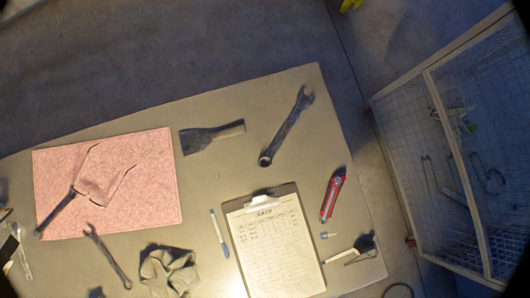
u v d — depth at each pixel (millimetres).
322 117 759
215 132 734
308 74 777
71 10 1717
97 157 724
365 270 697
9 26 1698
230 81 1655
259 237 703
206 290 682
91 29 1695
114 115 1608
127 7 1723
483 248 874
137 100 1625
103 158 724
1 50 1667
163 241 699
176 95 1635
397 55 1707
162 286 670
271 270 690
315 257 697
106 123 744
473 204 895
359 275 695
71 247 688
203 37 1696
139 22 1706
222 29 1707
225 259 696
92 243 692
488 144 1436
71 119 1599
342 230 713
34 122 1591
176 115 751
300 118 757
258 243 700
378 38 1722
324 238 707
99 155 725
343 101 1651
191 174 727
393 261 1510
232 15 1724
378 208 1556
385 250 1520
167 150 732
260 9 1735
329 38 1713
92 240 683
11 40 1679
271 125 752
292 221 710
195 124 748
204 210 714
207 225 708
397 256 1515
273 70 1672
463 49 762
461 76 1496
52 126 1589
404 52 1712
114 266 675
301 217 713
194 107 756
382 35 1727
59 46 1673
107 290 674
